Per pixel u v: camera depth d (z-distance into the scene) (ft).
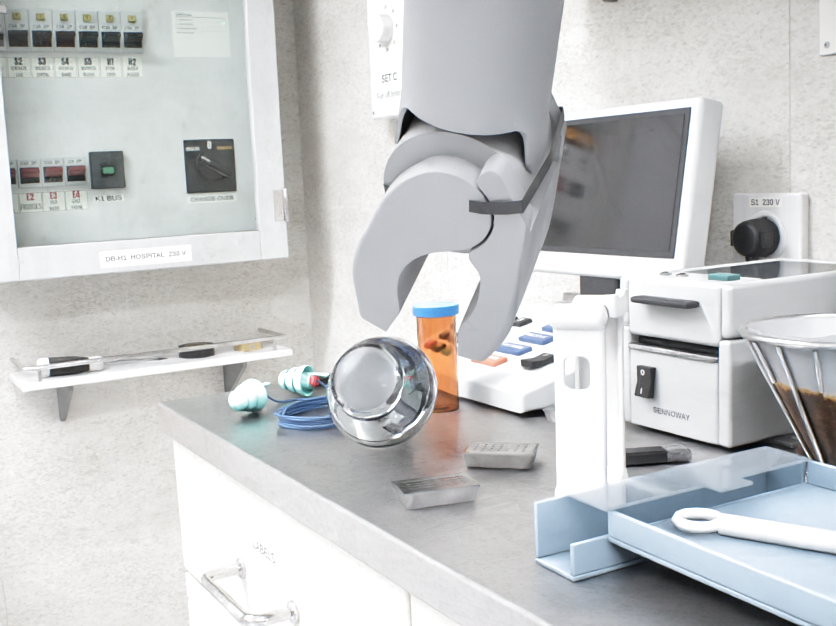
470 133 1.378
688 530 1.671
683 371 2.478
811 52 3.024
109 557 5.891
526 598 1.624
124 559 5.939
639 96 3.676
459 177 1.396
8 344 5.483
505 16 1.256
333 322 6.122
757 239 3.117
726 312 2.338
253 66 5.521
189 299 5.982
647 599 1.597
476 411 2.943
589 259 3.452
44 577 5.708
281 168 5.668
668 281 2.492
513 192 1.399
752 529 1.632
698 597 1.594
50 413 5.636
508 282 1.498
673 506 1.906
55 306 5.591
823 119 3.017
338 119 5.763
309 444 2.654
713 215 3.438
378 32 4.901
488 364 3.120
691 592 1.615
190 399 3.291
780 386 2.064
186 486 3.218
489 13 1.251
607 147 3.395
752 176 3.274
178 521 6.087
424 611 1.933
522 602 1.609
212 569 2.791
